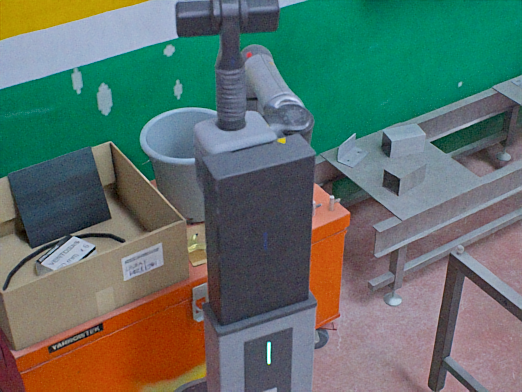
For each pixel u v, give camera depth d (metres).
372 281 3.257
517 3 3.808
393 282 3.306
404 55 3.571
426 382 3.075
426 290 3.433
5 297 2.245
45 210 2.676
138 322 2.551
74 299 2.382
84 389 2.572
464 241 3.439
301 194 1.988
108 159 2.773
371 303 3.374
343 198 3.641
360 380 3.079
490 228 3.502
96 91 2.830
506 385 3.069
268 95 2.185
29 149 2.800
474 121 3.847
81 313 2.423
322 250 2.872
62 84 2.746
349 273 3.503
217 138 2.000
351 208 3.824
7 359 2.515
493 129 4.195
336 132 3.578
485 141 3.976
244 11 1.855
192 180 2.658
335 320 3.302
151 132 2.745
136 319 2.532
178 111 2.793
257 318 2.148
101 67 2.794
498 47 3.892
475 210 3.366
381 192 3.245
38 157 2.834
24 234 2.726
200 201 2.722
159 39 2.864
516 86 3.843
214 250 2.009
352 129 3.624
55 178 2.678
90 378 2.562
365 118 3.634
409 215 3.143
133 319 2.525
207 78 3.058
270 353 2.230
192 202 2.719
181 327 2.673
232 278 2.048
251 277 2.072
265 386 2.297
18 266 2.597
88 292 2.398
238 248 2.002
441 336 2.799
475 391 2.755
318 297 2.993
